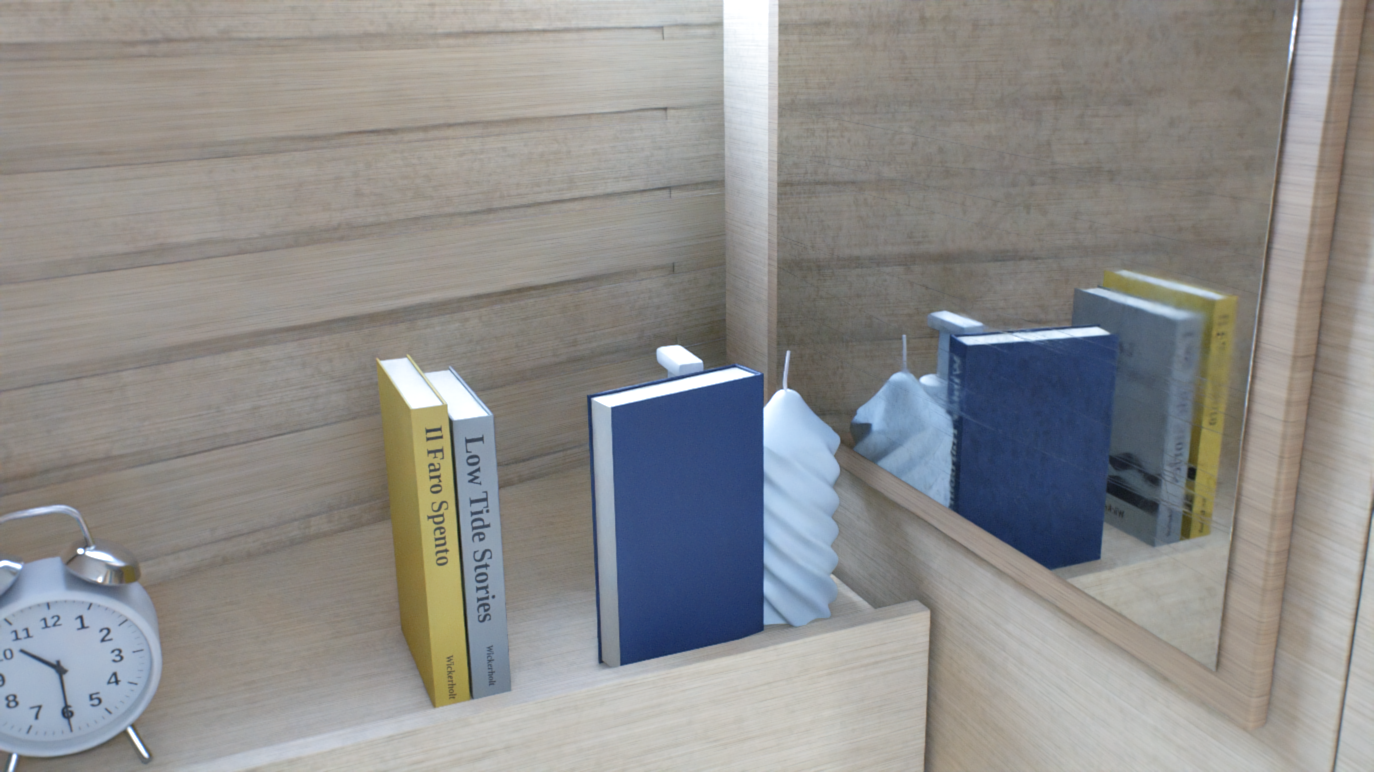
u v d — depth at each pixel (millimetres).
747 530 794
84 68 833
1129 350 576
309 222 938
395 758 666
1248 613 533
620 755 722
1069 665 669
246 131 901
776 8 855
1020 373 653
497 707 684
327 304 957
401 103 967
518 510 1028
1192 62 520
